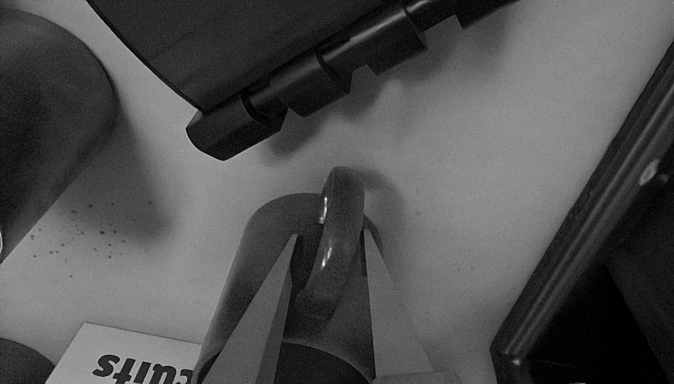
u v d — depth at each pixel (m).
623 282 0.232
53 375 0.310
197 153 0.258
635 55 0.211
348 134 0.244
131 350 0.334
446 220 0.269
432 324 0.318
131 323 0.343
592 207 0.242
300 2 0.159
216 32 0.165
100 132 0.230
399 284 0.300
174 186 0.271
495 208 0.262
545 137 0.236
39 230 0.298
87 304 0.335
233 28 0.164
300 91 0.175
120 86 0.239
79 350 0.327
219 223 0.284
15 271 0.322
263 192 0.269
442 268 0.290
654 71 0.214
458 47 0.215
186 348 0.344
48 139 0.190
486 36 0.211
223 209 0.278
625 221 0.235
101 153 0.263
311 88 0.175
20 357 0.360
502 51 0.214
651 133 0.212
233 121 0.184
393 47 0.165
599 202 0.237
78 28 0.224
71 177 0.215
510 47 0.213
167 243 0.296
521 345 0.296
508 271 0.287
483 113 0.232
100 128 0.229
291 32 0.168
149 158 0.262
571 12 0.203
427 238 0.278
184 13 0.160
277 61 0.177
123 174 0.270
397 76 0.225
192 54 0.171
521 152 0.242
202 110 0.191
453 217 0.268
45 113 0.190
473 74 0.221
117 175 0.270
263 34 0.167
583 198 0.246
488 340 0.323
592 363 0.298
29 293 0.334
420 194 0.261
